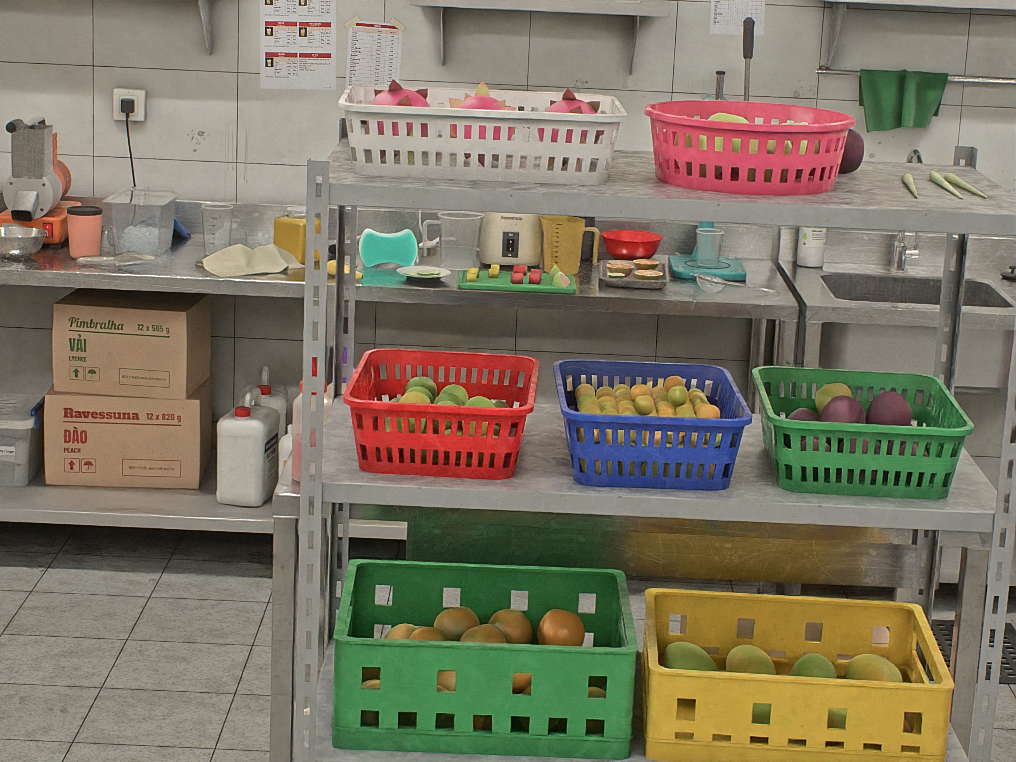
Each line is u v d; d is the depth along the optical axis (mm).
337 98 5707
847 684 2988
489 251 5462
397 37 5665
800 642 3352
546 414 3294
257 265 5294
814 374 3204
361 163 2860
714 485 2919
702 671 3005
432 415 2892
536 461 3027
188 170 5759
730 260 5608
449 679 3121
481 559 3553
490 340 5866
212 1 5648
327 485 2881
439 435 2903
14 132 5211
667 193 2825
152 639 4935
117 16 5661
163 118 5726
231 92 5707
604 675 2997
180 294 5637
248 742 4382
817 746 3015
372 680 3074
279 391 5676
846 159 3073
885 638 3826
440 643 2985
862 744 3011
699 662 3226
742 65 5674
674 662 3244
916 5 5630
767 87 5688
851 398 3020
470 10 5646
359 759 2989
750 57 5480
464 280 5224
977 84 5679
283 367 5891
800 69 5675
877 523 2885
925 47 5657
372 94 3080
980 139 5715
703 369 3195
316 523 2891
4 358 5893
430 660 2989
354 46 5672
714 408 2950
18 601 5144
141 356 5457
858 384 3203
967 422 2921
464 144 2846
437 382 3207
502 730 3016
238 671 4764
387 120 2831
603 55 5672
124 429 5501
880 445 3189
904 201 2851
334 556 3426
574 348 5869
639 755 3047
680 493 2902
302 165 5752
